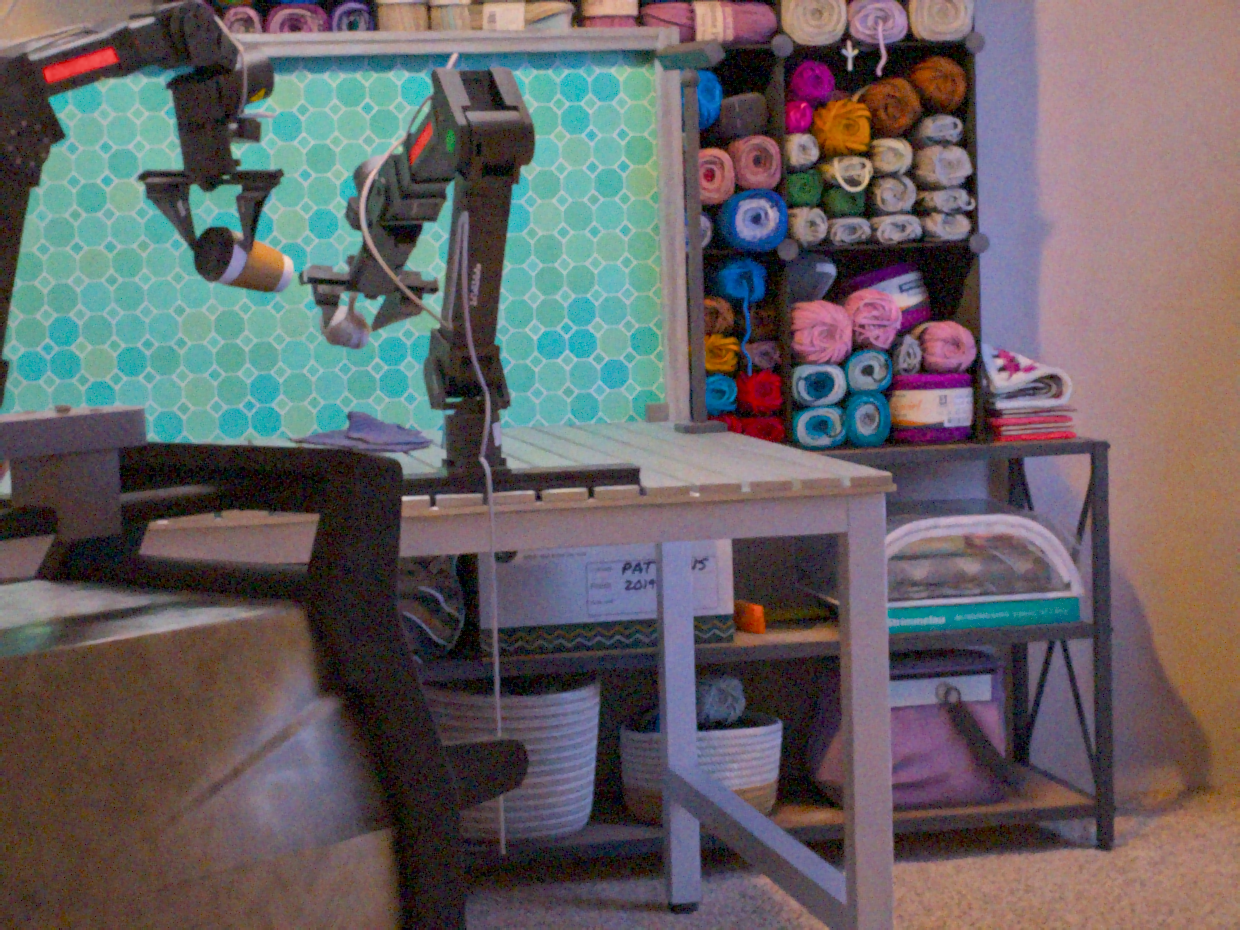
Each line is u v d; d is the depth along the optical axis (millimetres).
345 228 3971
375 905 1639
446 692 4239
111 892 1484
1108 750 4393
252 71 3138
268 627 1605
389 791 1652
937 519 4333
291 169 3949
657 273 4072
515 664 4185
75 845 1472
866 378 4318
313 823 1602
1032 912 4044
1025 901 4112
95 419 1632
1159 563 4840
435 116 3028
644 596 4248
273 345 3962
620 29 4004
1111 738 4392
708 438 3742
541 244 4033
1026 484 4673
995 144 4721
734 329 4321
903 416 4337
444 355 3038
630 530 3077
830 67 4569
